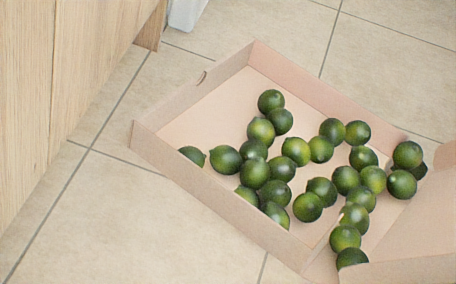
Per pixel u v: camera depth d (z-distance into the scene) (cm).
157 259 101.9
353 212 108.3
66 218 103.3
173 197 110.6
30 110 75.1
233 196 105.4
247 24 147.5
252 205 104.2
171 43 137.3
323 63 144.0
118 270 99.2
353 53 148.9
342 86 140.2
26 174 81.7
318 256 108.5
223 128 123.6
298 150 117.3
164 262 101.8
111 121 119.0
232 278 102.6
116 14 95.3
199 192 110.0
